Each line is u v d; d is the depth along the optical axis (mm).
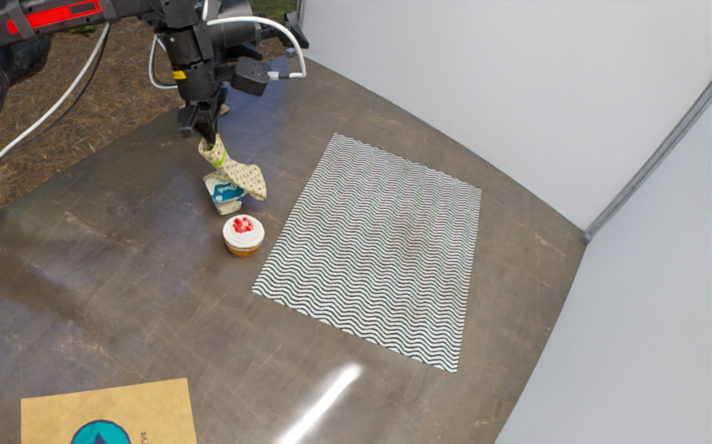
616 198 660
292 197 793
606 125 616
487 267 715
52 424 556
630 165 616
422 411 573
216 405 580
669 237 391
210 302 669
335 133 903
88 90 2284
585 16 533
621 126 593
